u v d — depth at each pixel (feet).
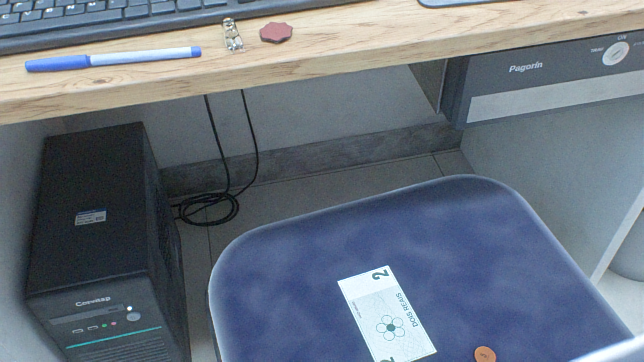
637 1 1.763
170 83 1.553
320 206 4.473
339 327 2.024
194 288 3.966
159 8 1.680
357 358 1.941
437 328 2.010
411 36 1.650
